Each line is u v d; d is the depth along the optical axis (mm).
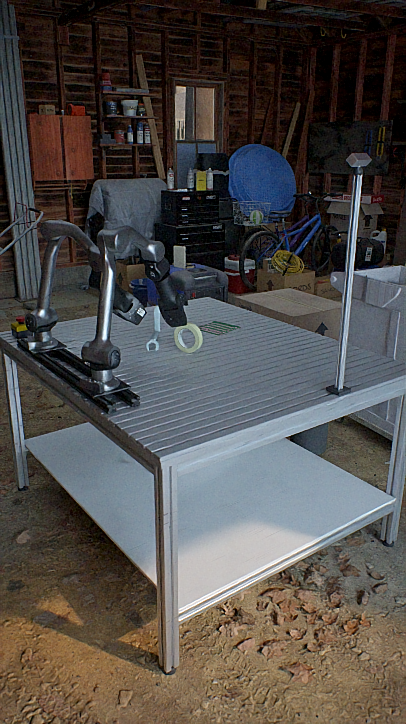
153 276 2044
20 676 1801
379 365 2197
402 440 2223
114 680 1791
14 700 1725
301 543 2041
